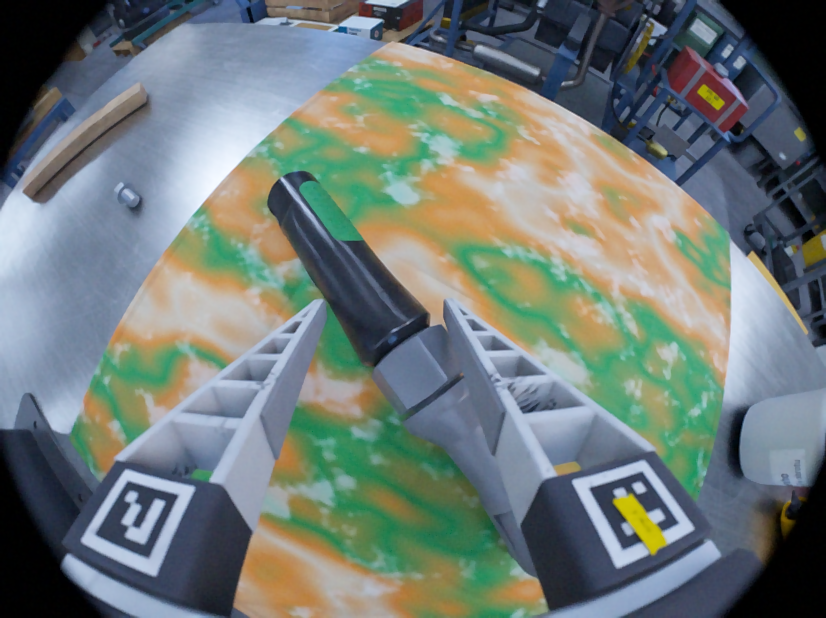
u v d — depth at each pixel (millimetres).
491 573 127
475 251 180
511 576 127
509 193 195
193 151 193
